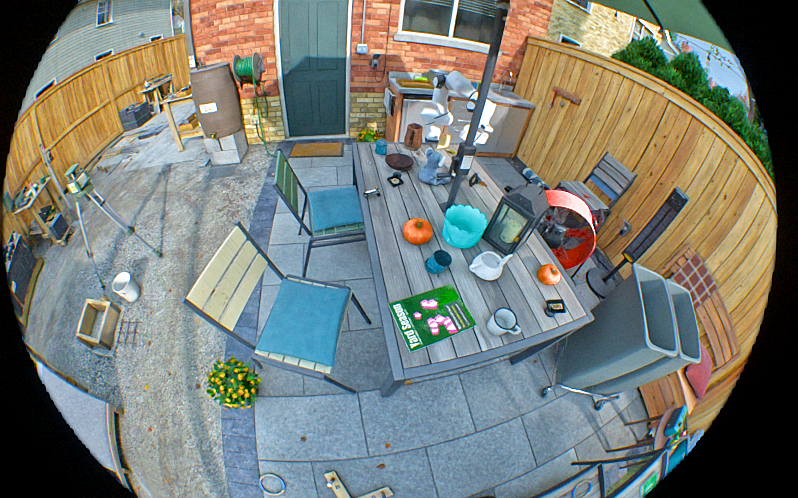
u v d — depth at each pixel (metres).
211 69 1.944
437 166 1.399
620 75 1.578
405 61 2.800
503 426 1.060
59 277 1.156
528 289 0.961
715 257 0.881
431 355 0.747
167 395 0.935
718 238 0.861
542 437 0.973
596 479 0.524
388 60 2.760
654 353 0.609
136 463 0.439
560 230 1.524
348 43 2.562
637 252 1.480
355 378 1.267
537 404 1.144
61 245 1.429
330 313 1.061
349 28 2.426
